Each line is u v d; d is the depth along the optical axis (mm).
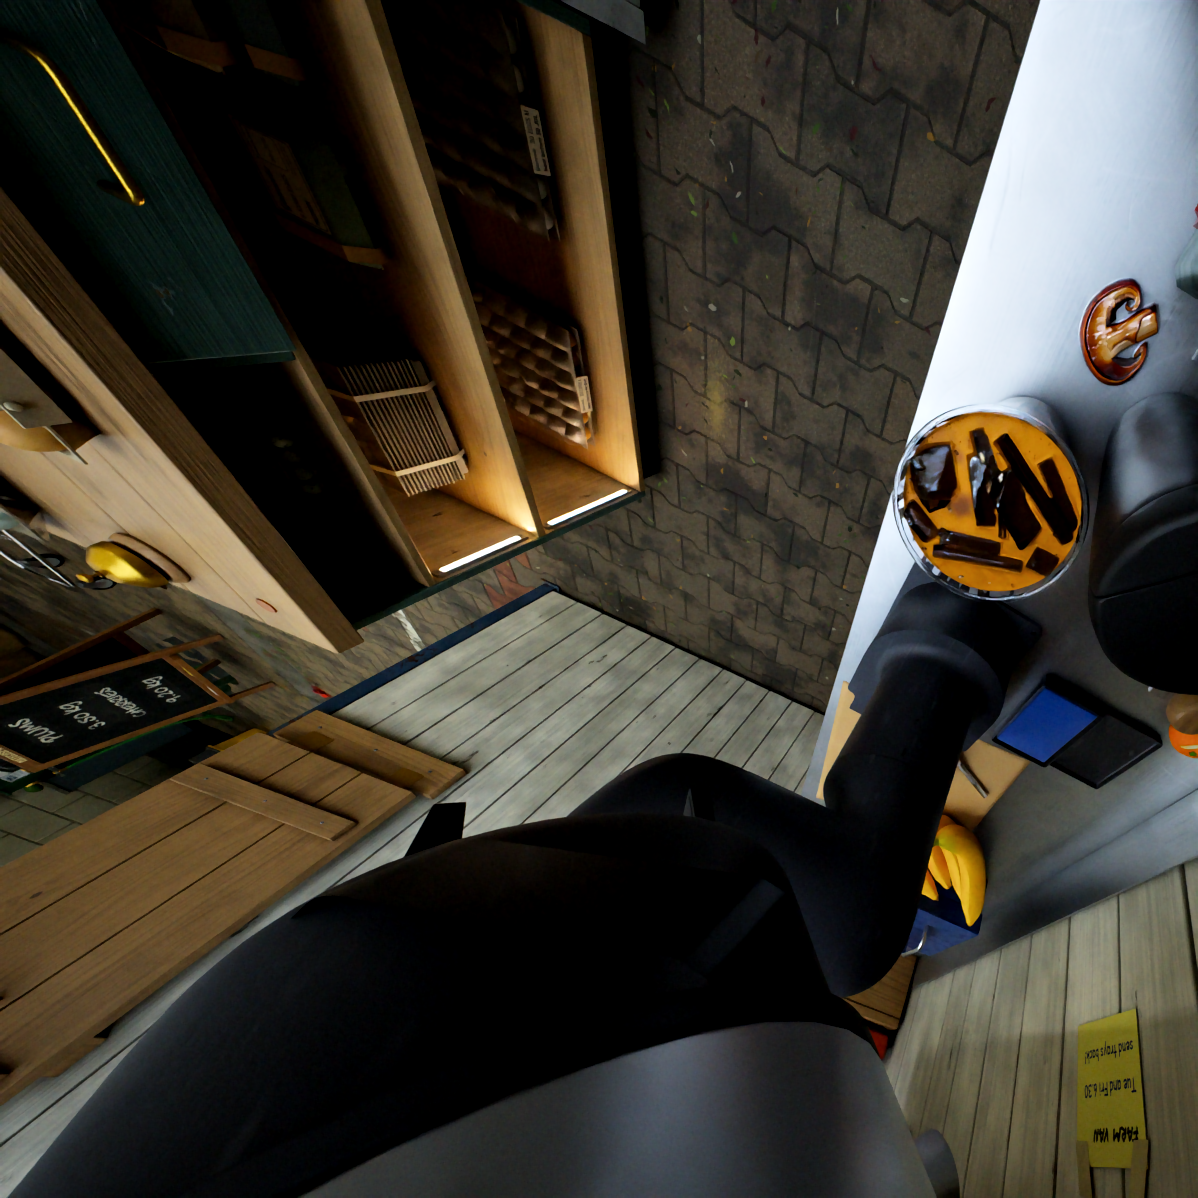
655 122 897
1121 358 257
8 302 449
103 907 952
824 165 882
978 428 195
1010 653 379
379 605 869
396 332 835
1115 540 144
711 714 1832
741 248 998
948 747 298
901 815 246
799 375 1143
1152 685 166
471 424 932
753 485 1380
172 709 3086
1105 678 416
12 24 393
